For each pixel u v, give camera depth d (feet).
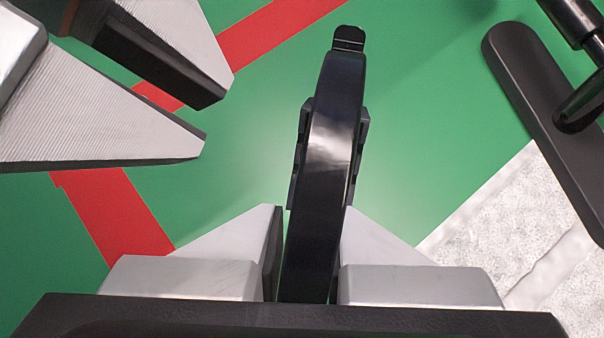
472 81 0.942
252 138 0.909
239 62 0.990
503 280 0.754
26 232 0.847
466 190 0.840
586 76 0.934
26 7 0.237
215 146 0.905
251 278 0.217
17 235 0.845
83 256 0.821
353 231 0.284
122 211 0.855
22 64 0.171
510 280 0.754
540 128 0.835
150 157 0.222
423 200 0.836
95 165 0.233
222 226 0.289
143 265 0.222
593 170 0.790
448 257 0.776
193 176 0.879
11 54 0.166
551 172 0.831
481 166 0.859
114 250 0.823
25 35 0.170
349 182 0.223
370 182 0.856
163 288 0.207
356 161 0.404
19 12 0.171
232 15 1.051
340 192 0.221
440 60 0.968
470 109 0.913
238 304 0.164
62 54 0.190
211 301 0.165
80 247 0.829
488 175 0.851
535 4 1.023
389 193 0.845
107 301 0.165
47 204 0.869
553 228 0.788
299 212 0.221
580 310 0.727
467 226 0.797
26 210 0.866
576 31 0.703
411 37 0.998
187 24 0.240
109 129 0.206
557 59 0.956
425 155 0.875
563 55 0.959
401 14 1.028
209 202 0.855
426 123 0.904
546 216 0.797
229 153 0.897
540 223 0.793
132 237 0.832
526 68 0.888
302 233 0.222
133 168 0.893
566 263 0.761
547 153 0.830
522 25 0.934
